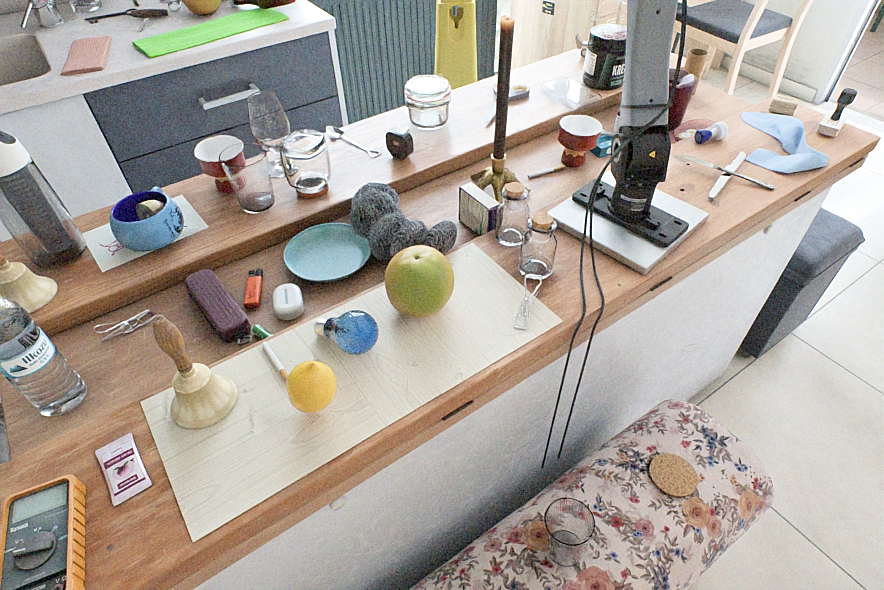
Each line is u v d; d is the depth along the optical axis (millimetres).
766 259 1269
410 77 2598
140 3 1592
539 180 1108
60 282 868
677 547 965
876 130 2785
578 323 796
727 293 1246
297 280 914
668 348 1230
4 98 1183
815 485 1491
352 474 675
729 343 1545
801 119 1195
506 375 761
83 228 962
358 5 2256
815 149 1110
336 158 1110
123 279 871
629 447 1100
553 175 1119
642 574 931
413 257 758
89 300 839
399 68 2541
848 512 1439
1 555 555
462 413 751
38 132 1268
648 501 1007
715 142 1133
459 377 729
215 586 691
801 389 1707
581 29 2548
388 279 762
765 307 1625
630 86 830
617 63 1254
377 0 2284
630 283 849
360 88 2478
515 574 925
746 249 1140
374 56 2429
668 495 1015
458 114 1230
